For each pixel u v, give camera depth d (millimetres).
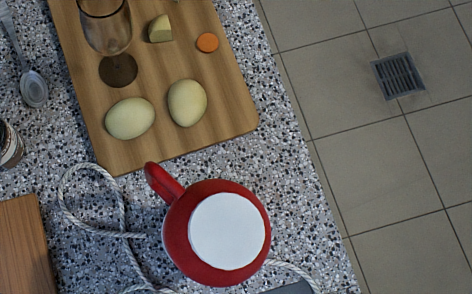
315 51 1662
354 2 1711
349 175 1548
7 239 624
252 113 660
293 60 1655
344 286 616
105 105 667
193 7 704
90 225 642
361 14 1696
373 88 1623
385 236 1496
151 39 682
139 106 642
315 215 640
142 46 689
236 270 413
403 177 1543
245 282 620
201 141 651
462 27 1678
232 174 657
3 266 615
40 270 613
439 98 1610
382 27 1681
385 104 1608
